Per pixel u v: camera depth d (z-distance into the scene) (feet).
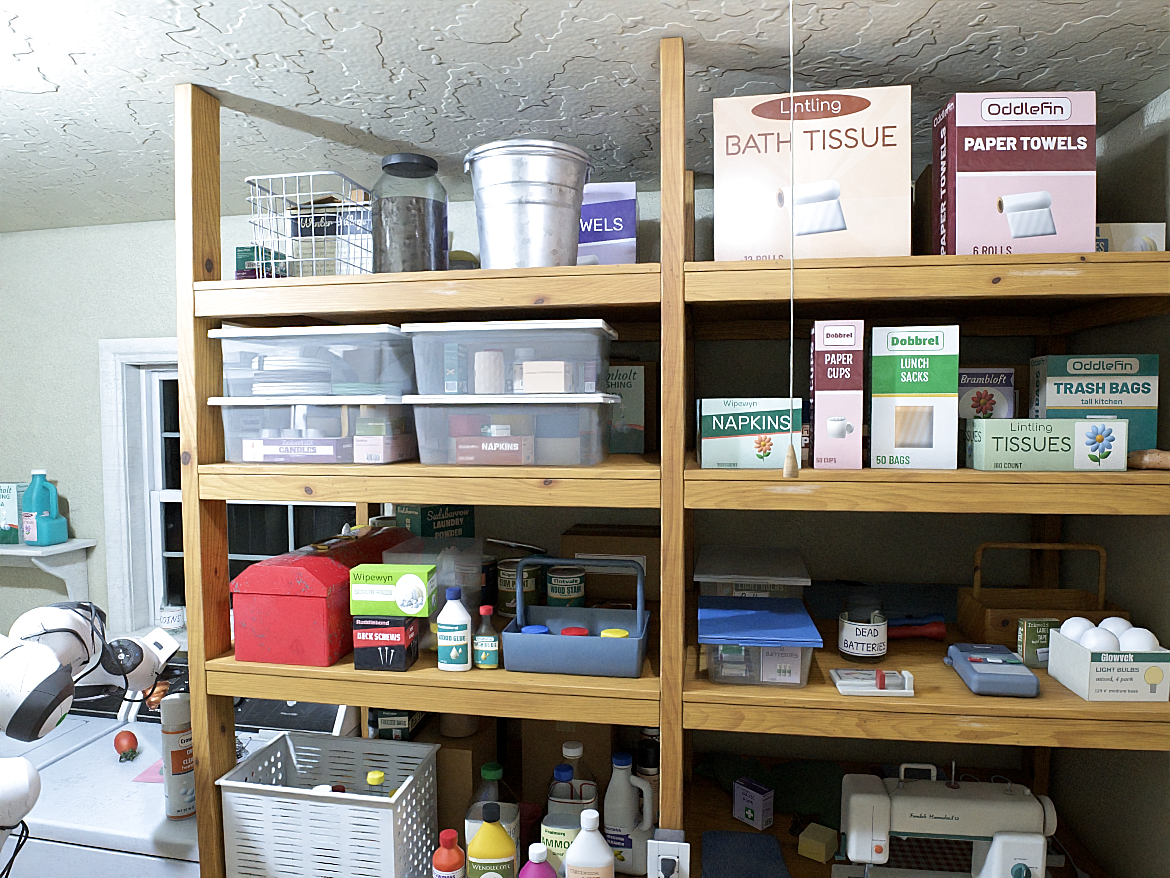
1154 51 4.178
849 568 7.053
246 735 7.005
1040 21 3.892
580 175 4.722
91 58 4.260
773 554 6.130
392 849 4.699
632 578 6.395
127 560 8.298
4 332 8.471
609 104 5.088
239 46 4.181
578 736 6.111
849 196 4.253
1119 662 4.021
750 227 4.371
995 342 6.742
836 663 4.754
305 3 3.743
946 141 4.239
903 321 6.264
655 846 4.196
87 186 6.748
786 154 4.309
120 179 6.570
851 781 4.788
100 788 5.982
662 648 4.300
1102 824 5.467
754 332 6.470
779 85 4.771
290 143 5.772
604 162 6.314
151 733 7.050
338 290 4.524
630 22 3.980
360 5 3.776
